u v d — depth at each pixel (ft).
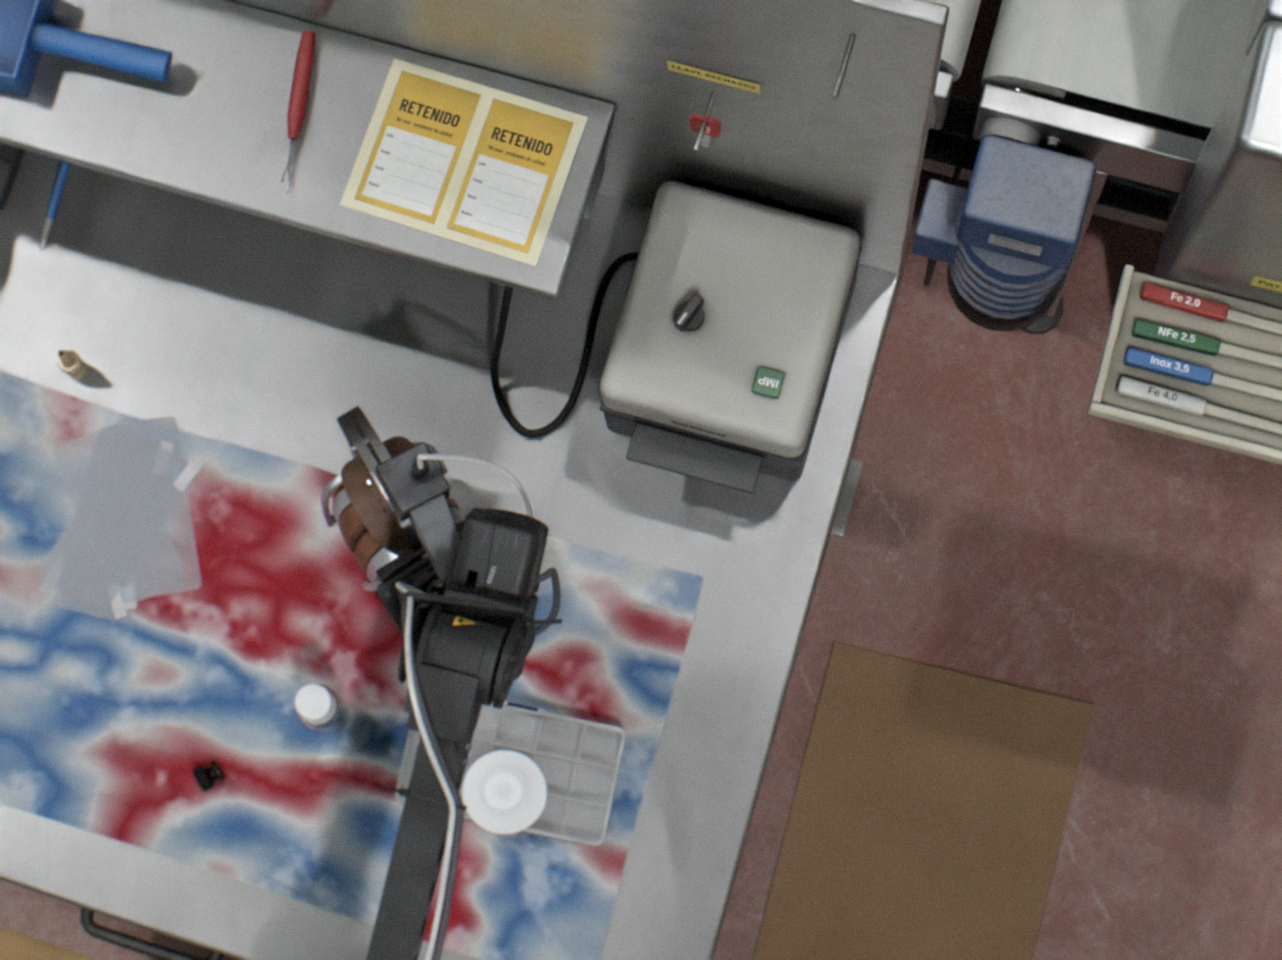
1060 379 10.968
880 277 8.193
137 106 7.364
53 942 10.146
